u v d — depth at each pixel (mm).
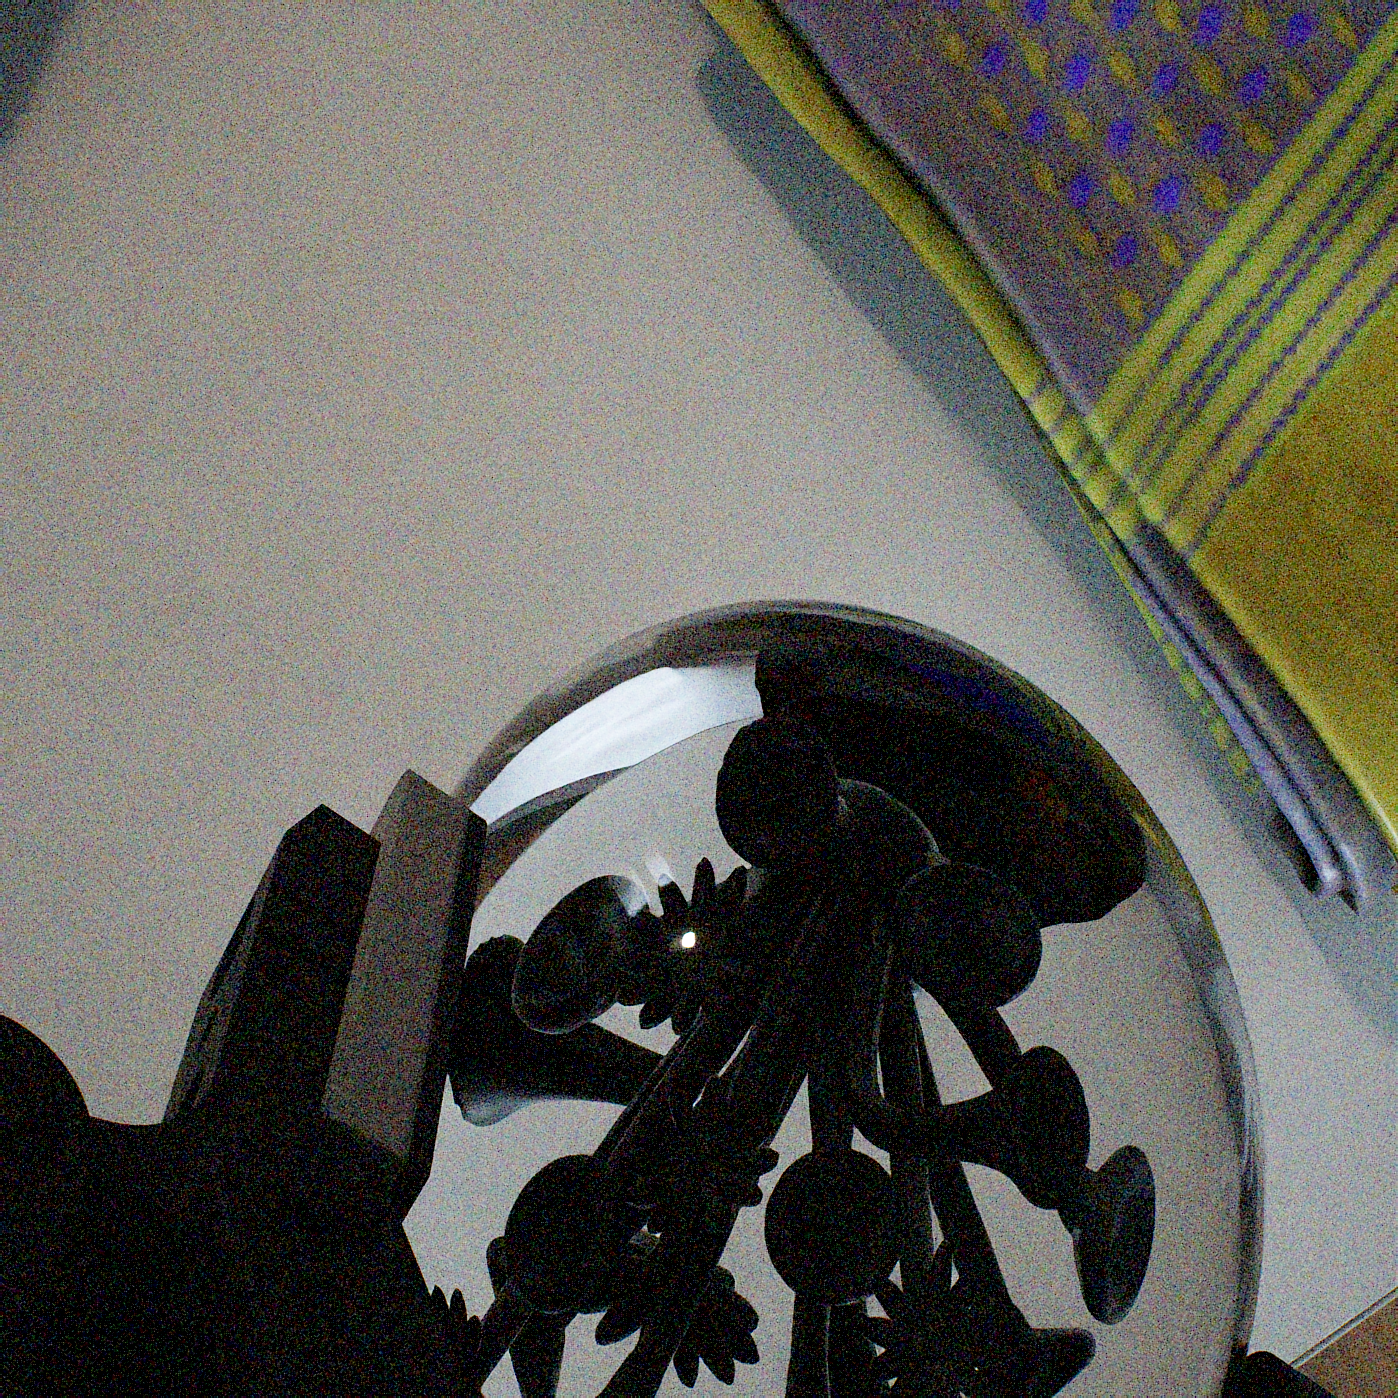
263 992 140
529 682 308
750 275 310
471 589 307
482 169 306
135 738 303
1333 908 322
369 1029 137
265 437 304
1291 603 296
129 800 303
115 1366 118
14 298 300
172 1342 118
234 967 147
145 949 304
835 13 286
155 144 301
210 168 302
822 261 311
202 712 304
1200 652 297
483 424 307
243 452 303
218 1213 118
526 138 306
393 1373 118
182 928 304
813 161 311
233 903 305
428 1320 122
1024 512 315
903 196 290
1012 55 296
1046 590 316
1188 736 319
